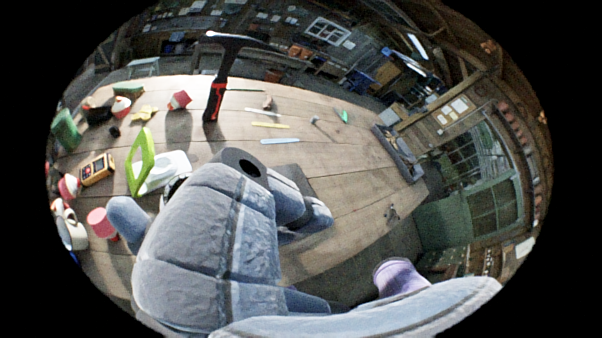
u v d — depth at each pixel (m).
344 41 2.591
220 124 0.375
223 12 0.988
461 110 1.216
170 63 1.399
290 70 2.989
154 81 0.320
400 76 4.232
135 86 0.224
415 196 0.692
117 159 0.186
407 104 5.747
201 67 1.666
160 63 1.290
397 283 0.104
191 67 0.901
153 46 0.933
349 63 3.543
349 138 0.639
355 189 0.481
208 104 0.300
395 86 4.963
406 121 1.968
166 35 0.837
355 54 3.143
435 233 1.618
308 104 0.648
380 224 0.449
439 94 1.974
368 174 0.562
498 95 0.538
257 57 1.075
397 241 1.550
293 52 1.135
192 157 0.294
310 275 0.262
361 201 0.464
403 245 1.565
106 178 0.152
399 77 4.281
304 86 2.664
